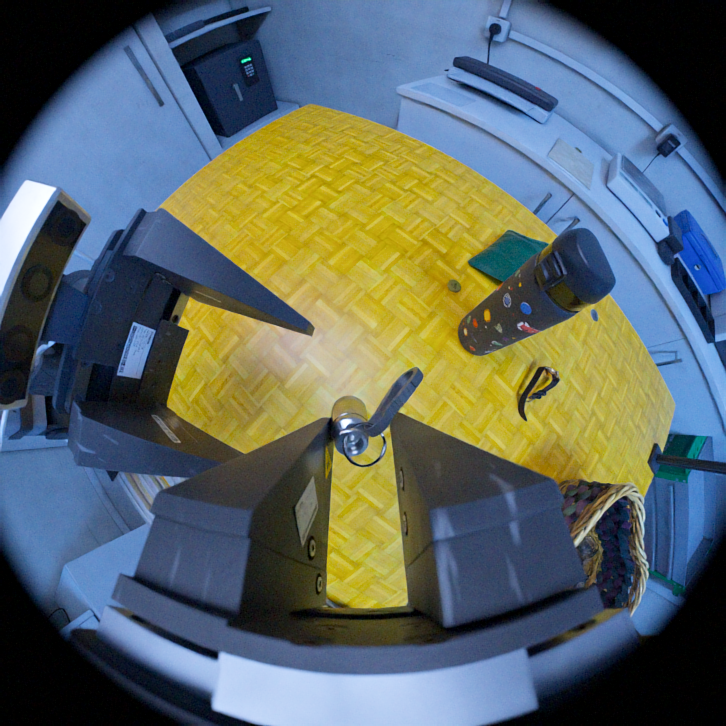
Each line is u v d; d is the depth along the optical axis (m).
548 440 0.322
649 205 0.263
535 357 0.346
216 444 0.111
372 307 0.362
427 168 0.418
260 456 0.063
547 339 0.351
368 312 0.361
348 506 0.314
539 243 0.329
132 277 0.082
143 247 0.069
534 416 0.330
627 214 0.311
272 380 0.346
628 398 0.326
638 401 0.323
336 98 0.883
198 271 0.084
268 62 0.751
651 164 0.275
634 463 0.300
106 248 0.070
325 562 0.070
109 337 0.078
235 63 0.581
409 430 0.084
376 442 0.330
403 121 0.489
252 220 0.398
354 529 0.308
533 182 0.408
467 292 0.365
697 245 0.230
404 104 0.432
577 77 0.248
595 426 0.321
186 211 0.415
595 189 0.319
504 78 0.314
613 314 0.359
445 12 0.273
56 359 0.094
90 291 0.066
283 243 0.386
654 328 0.368
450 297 0.364
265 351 0.354
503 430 0.328
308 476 0.070
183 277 0.082
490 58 0.361
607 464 0.305
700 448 0.326
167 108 0.516
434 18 0.308
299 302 0.366
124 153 0.522
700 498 0.324
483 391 0.339
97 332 0.071
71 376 0.066
